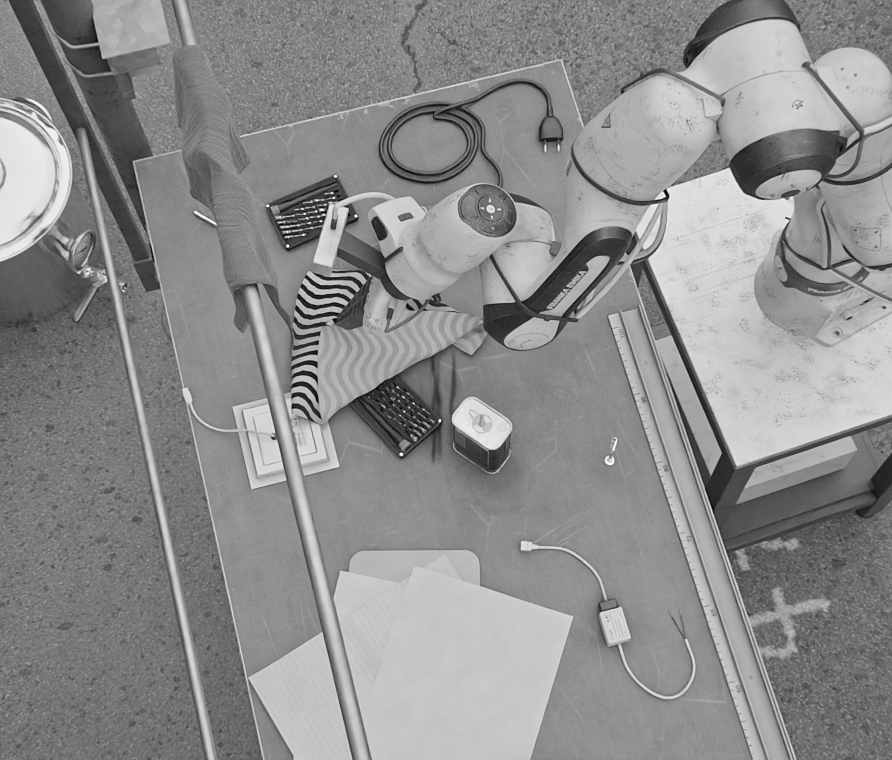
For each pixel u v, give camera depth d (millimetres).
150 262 2237
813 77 1646
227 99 1553
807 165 1614
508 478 2118
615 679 2023
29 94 3195
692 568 2067
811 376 2220
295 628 2053
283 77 3199
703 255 2287
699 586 2059
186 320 2205
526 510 2102
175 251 2242
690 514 2093
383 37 3227
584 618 2050
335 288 2189
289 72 3203
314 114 3169
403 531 2095
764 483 2640
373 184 2274
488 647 2035
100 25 2065
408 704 2010
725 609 2048
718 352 2235
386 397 2147
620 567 2073
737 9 1656
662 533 2088
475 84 2327
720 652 2029
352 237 1974
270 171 2284
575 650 2036
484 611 2051
